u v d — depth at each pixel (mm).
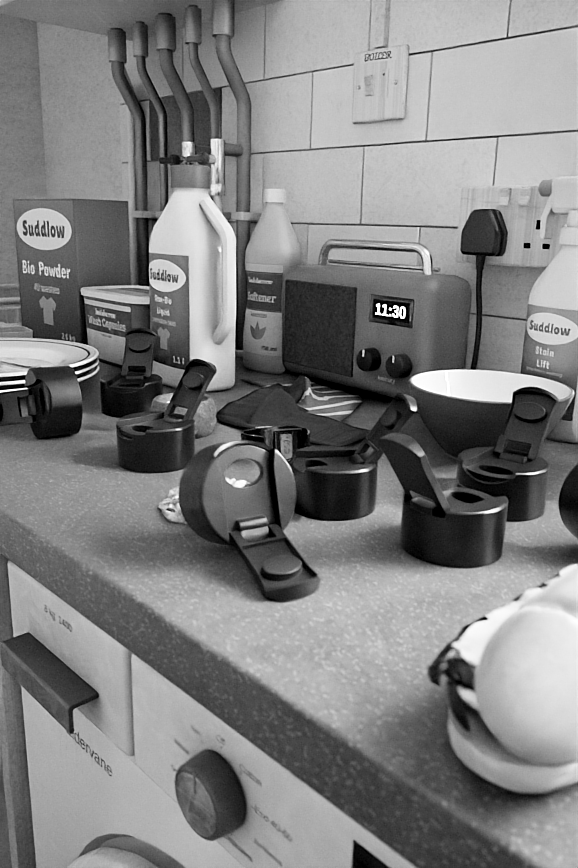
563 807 280
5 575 689
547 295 743
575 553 500
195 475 466
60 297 1202
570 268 726
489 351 917
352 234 1041
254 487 477
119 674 544
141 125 1301
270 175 1137
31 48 1571
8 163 1589
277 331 1041
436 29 894
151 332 869
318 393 918
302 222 1106
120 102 1386
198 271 888
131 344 865
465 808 278
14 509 551
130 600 428
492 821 272
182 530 521
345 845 390
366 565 475
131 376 849
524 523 549
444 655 301
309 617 410
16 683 721
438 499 461
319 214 1078
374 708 334
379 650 380
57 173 1611
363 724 324
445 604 428
